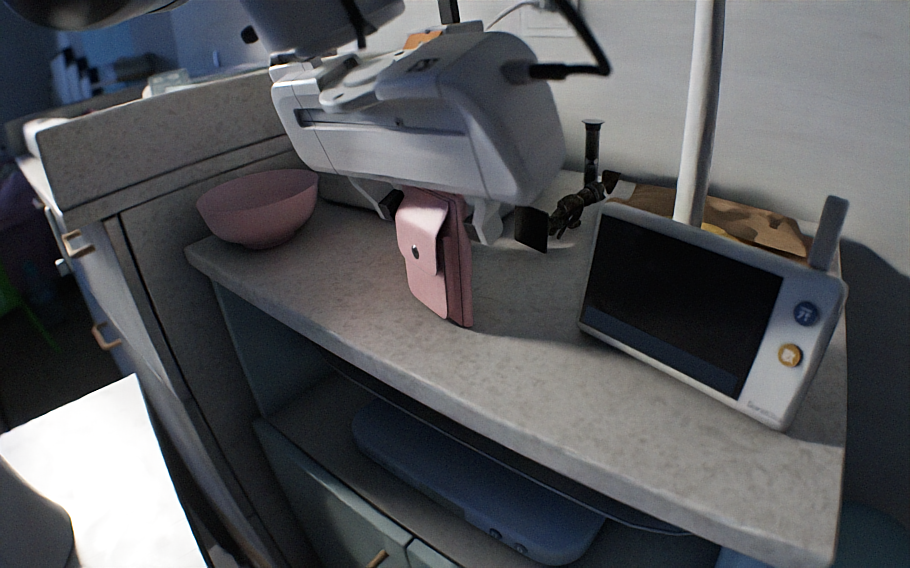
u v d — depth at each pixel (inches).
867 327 18.55
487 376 11.04
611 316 11.16
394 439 21.05
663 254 9.88
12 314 75.00
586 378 10.75
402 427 21.70
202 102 18.43
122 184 16.60
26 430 18.22
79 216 15.44
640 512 15.24
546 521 16.88
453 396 10.55
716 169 20.68
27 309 61.01
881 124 15.10
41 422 18.81
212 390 22.60
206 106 18.64
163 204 18.31
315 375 26.54
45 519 12.63
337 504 20.47
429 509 19.17
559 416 9.77
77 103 37.41
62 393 54.97
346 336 12.70
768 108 17.98
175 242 19.22
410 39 10.66
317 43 7.99
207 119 18.87
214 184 20.07
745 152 19.47
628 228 10.44
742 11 16.83
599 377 10.75
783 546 6.53
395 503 19.49
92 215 15.88
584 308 11.77
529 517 17.10
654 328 10.33
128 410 19.96
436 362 11.59
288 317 14.25
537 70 7.04
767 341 8.38
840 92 15.71
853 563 15.53
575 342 11.97
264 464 26.60
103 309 31.22
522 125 7.76
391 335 12.66
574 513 17.08
